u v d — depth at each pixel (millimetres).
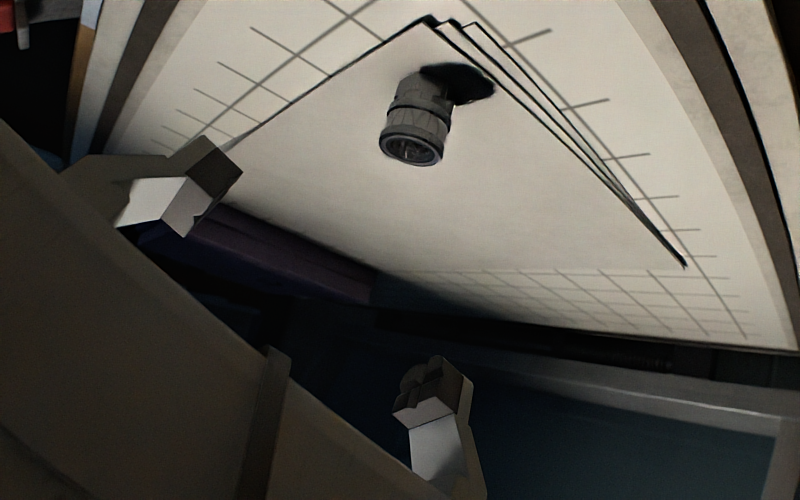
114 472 59
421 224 443
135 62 276
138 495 60
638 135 215
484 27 180
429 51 200
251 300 1799
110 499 57
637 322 571
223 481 70
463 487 117
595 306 559
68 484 56
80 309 66
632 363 672
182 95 316
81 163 85
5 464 51
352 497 84
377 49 210
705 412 551
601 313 583
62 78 2339
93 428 60
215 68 270
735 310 406
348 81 243
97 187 86
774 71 139
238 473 72
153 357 71
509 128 243
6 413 53
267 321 1819
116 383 65
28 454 54
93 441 59
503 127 243
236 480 71
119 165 92
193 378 75
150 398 68
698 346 595
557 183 284
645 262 360
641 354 666
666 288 414
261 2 200
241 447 75
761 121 167
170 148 435
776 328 412
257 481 68
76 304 66
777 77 140
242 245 609
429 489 99
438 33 188
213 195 108
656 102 186
